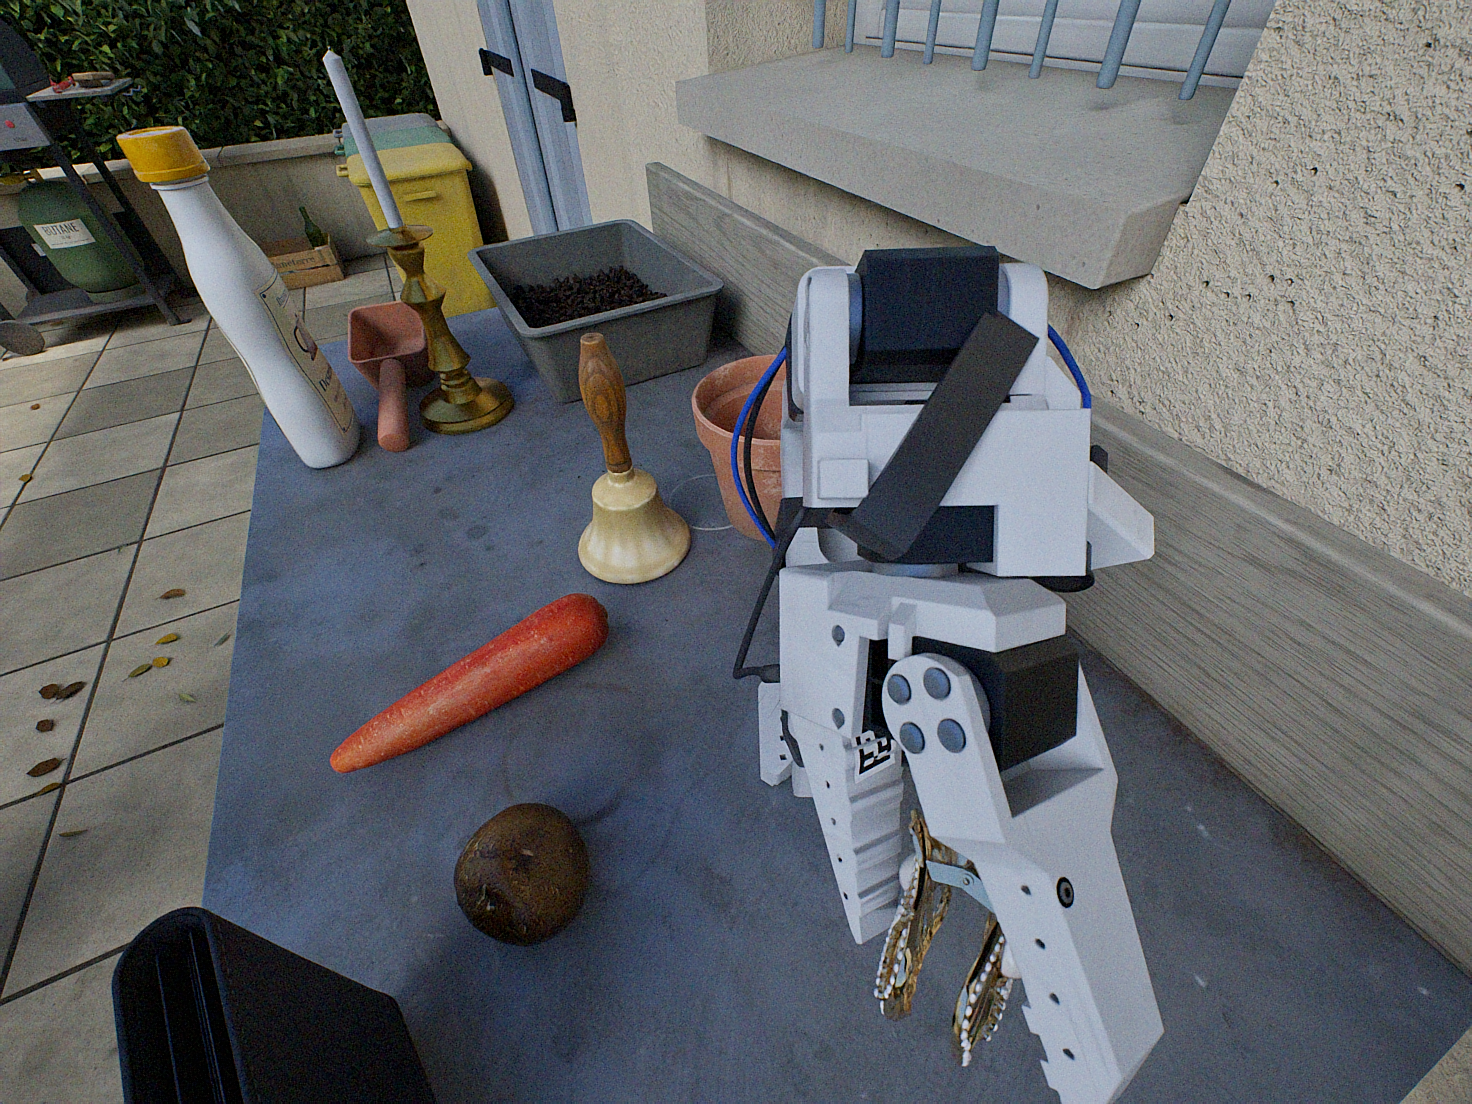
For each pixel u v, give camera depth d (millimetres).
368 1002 218
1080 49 521
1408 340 262
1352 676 250
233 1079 144
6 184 2498
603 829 303
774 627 389
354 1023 199
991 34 474
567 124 1294
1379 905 267
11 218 2801
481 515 480
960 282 130
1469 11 220
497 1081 235
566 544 453
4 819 1186
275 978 172
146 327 2878
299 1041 164
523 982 258
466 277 2613
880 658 144
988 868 122
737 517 440
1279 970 251
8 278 2913
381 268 3340
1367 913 265
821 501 132
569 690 361
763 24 701
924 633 130
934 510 124
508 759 331
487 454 541
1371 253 264
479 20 1720
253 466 2018
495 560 443
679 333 598
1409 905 259
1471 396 251
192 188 406
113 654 1469
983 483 130
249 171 3059
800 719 169
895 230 519
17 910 1067
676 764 326
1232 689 298
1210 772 312
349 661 383
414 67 3439
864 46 723
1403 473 278
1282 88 271
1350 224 267
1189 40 452
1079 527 130
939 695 116
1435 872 247
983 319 130
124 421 2257
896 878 166
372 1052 198
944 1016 245
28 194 2507
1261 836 289
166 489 1944
